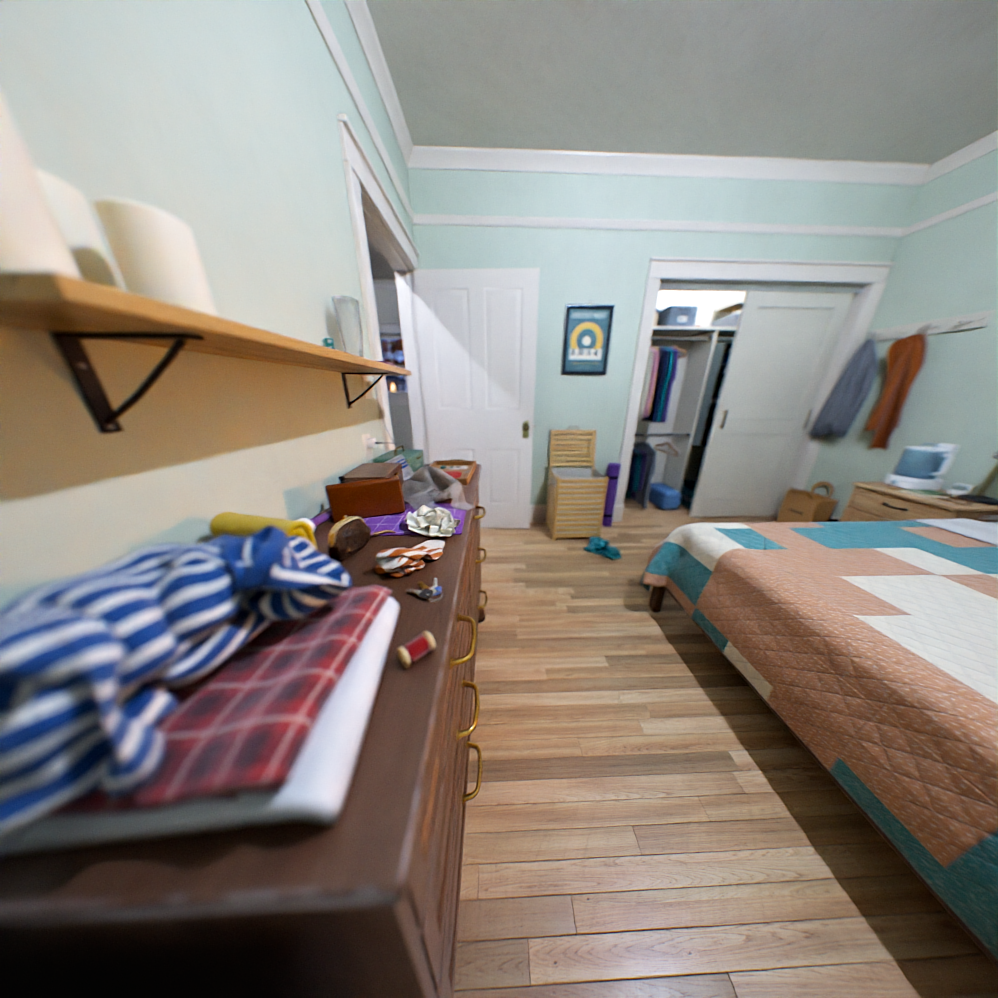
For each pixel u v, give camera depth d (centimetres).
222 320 37.0
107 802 21.5
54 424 35.9
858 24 118.6
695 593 129.0
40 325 31.9
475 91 146.1
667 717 111.4
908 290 206.2
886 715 67.7
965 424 181.8
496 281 197.2
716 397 275.0
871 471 227.6
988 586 96.6
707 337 267.3
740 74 137.7
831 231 205.8
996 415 170.4
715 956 63.9
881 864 76.5
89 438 39.0
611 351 230.3
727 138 172.4
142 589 24.7
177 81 50.1
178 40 50.3
